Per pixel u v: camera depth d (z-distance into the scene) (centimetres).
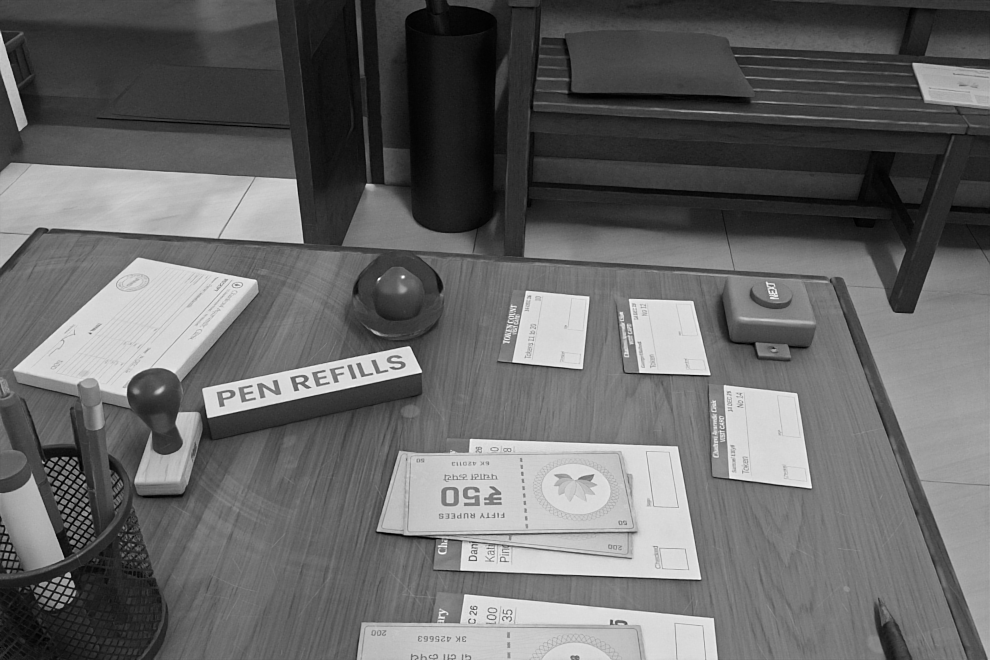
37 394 63.9
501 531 54.6
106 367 64.4
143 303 70.4
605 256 221.0
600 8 215.2
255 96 288.3
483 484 57.6
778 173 235.0
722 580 52.7
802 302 70.2
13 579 39.9
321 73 192.9
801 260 221.3
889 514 56.8
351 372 63.3
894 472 59.7
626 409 63.9
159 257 77.7
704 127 184.3
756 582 52.6
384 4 218.8
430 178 220.0
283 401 60.9
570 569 52.9
